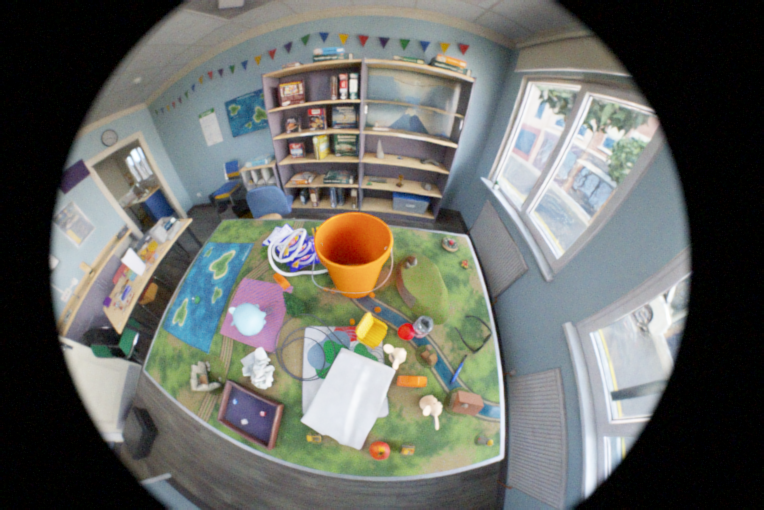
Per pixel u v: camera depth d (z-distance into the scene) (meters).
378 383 0.507
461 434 0.373
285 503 0.402
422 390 0.499
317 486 0.571
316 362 0.550
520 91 0.803
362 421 0.418
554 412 0.448
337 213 2.506
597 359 0.349
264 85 1.016
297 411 0.426
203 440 0.571
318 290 0.741
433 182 2.269
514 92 0.875
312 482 0.591
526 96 0.795
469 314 0.690
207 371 0.435
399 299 0.733
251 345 0.553
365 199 2.554
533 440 0.463
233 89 1.124
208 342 0.514
